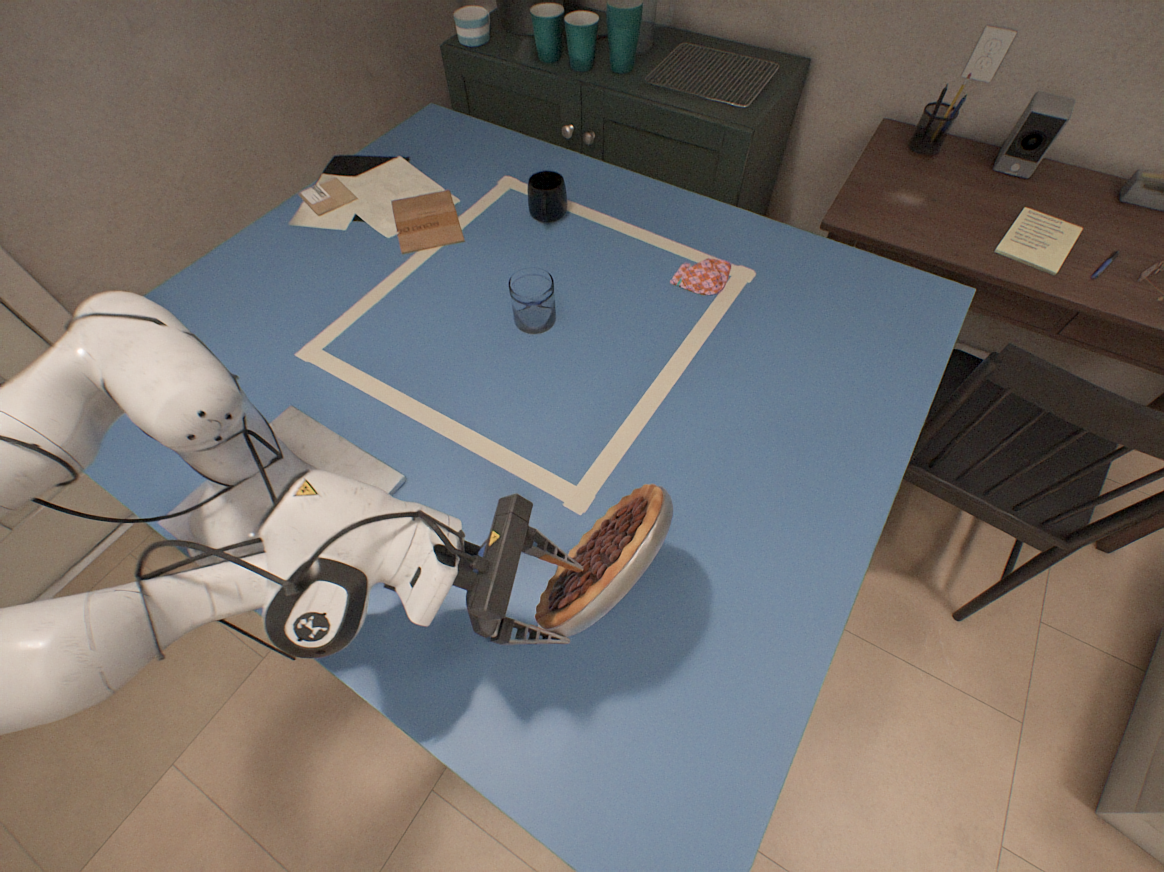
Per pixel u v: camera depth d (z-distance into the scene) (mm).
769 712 782
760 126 1473
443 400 1088
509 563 565
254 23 1527
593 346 1155
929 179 1474
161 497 986
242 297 1257
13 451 576
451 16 2075
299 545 538
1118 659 1543
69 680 500
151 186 1483
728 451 1012
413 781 1422
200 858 1346
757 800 727
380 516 539
